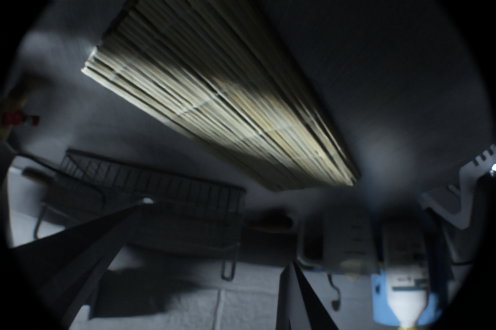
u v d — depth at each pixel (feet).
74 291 0.176
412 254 1.088
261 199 1.173
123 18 0.361
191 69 0.442
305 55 0.405
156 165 0.944
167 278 1.555
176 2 0.315
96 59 0.424
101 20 0.376
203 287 1.597
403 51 0.363
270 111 0.519
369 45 0.366
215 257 1.654
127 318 1.359
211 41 0.373
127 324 1.341
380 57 0.383
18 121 0.539
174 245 1.609
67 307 0.165
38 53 0.449
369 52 0.378
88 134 0.774
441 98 0.436
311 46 0.387
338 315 1.766
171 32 0.372
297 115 0.506
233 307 1.589
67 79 0.526
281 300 0.241
